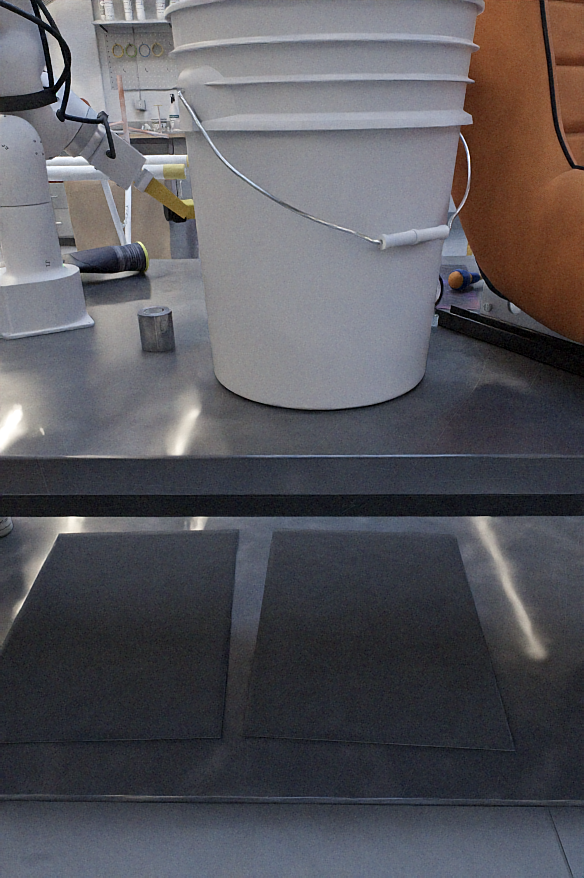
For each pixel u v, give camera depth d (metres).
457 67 0.542
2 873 0.964
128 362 0.788
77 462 0.578
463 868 0.959
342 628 1.213
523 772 0.950
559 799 0.913
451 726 1.015
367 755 0.979
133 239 2.871
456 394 0.685
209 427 0.624
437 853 0.979
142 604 1.281
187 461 0.575
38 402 0.684
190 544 1.451
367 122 0.505
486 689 1.078
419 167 0.555
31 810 1.050
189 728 1.020
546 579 1.334
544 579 1.335
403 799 0.917
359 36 0.479
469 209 0.735
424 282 0.629
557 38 0.763
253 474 0.580
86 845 0.998
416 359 0.676
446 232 0.590
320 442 0.592
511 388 0.697
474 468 0.572
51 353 0.822
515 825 1.015
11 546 1.466
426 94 0.525
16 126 0.802
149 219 2.820
